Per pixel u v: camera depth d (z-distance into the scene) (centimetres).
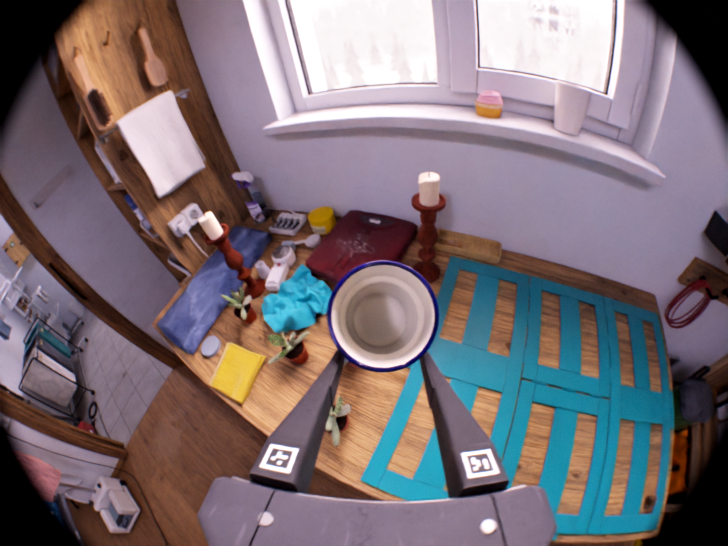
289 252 71.9
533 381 40.5
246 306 60.2
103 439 89.8
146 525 66.7
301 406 12.1
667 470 15.2
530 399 38.5
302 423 10.7
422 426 40.3
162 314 69.8
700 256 26.7
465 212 63.9
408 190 67.3
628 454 23.3
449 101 50.0
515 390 40.5
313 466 9.8
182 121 55.9
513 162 47.1
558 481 26.3
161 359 138.9
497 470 7.2
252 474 7.4
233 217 96.0
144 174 56.1
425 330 18.8
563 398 36.4
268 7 41.6
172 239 72.6
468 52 37.2
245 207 100.4
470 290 58.6
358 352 19.9
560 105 31.8
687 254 29.9
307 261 67.6
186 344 58.2
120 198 84.3
